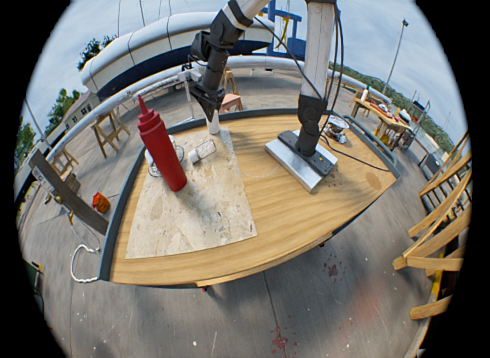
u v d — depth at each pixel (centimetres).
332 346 41.8
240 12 15.6
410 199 100.9
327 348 42.0
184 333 54.1
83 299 40.5
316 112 23.2
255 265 19.0
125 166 164.9
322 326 52.9
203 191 28.4
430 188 65.3
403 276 49.4
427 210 78.2
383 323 35.3
